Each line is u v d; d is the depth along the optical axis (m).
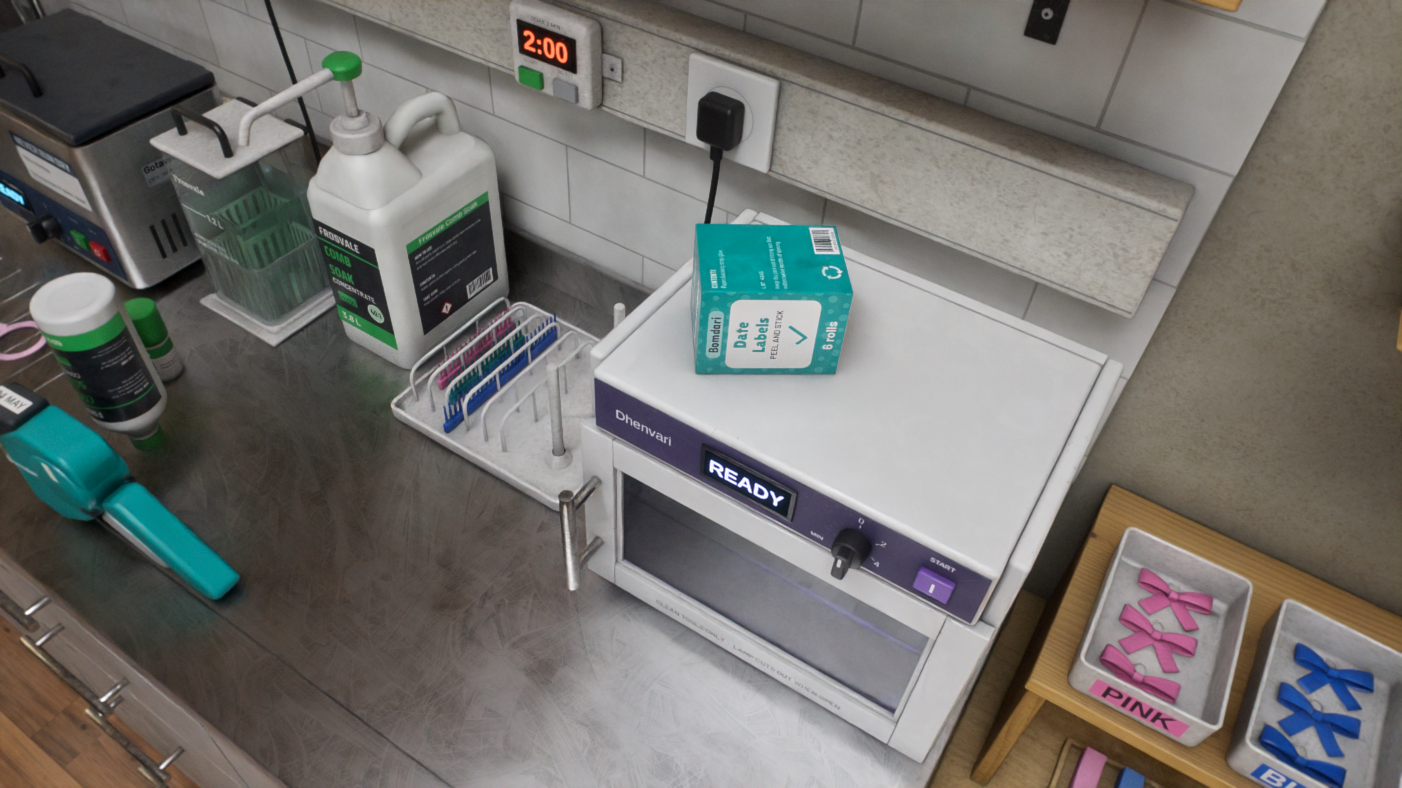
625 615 0.838
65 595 0.814
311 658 0.789
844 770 0.753
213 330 1.055
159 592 0.822
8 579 1.179
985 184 0.714
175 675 0.770
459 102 1.046
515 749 0.747
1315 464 0.757
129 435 0.919
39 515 0.869
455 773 0.731
